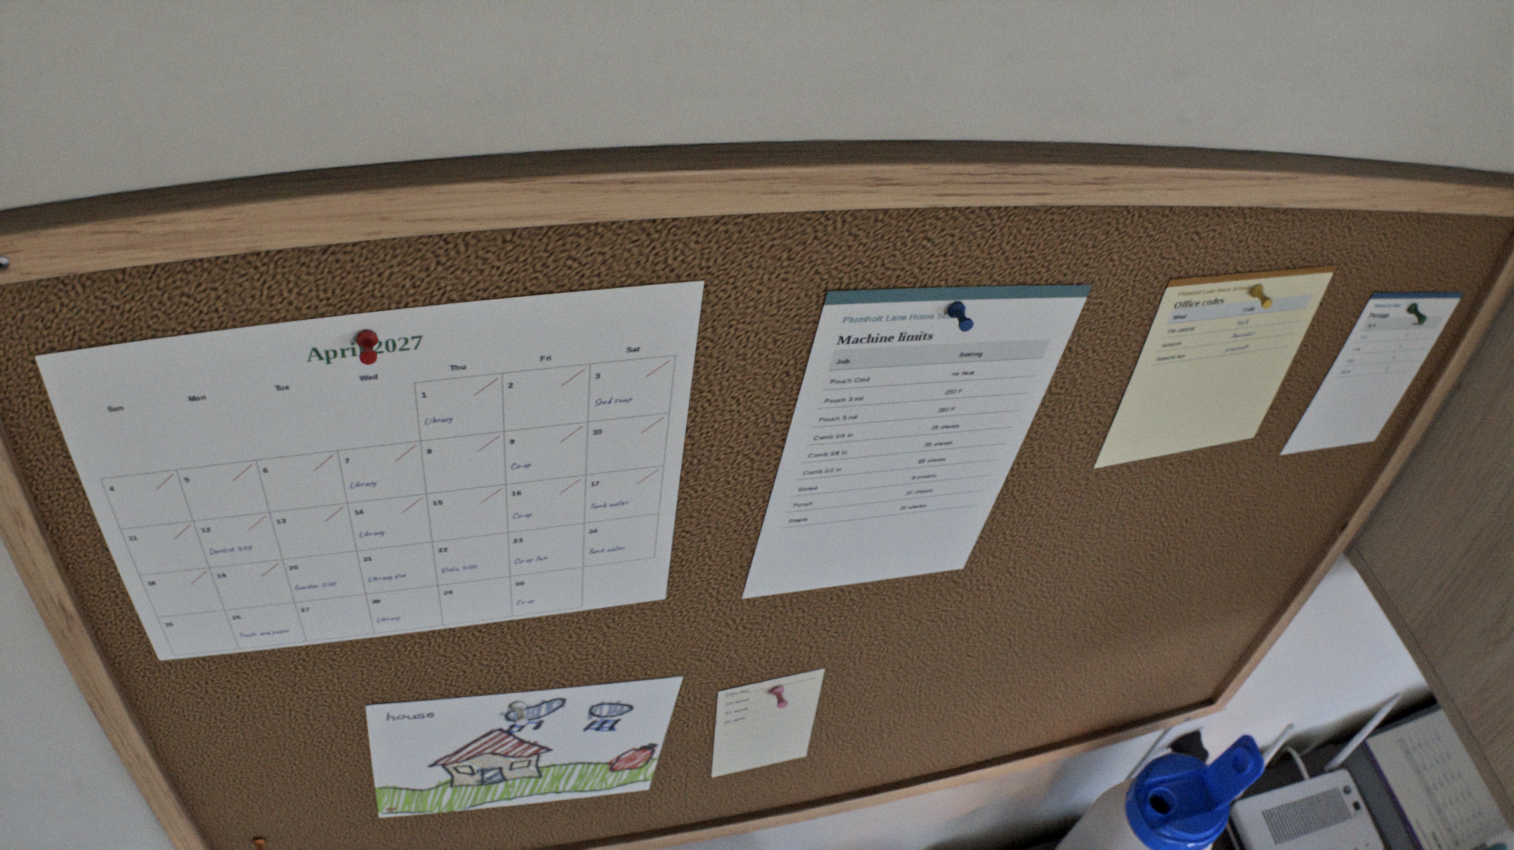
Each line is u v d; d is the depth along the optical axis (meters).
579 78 0.404
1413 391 0.705
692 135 0.434
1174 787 0.897
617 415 0.515
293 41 0.360
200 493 0.478
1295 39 0.469
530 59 0.392
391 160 0.406
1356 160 0.534
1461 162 0.563
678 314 0.482
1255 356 0.616
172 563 0.504
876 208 0.459
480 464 0.514
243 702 0.597
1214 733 1.093
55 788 0.634
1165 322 0.571
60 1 0.318
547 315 0.464
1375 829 1.101
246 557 0.515
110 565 0.494
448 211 0.406
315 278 0.420
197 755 0.624
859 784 0.877
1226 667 0.940
